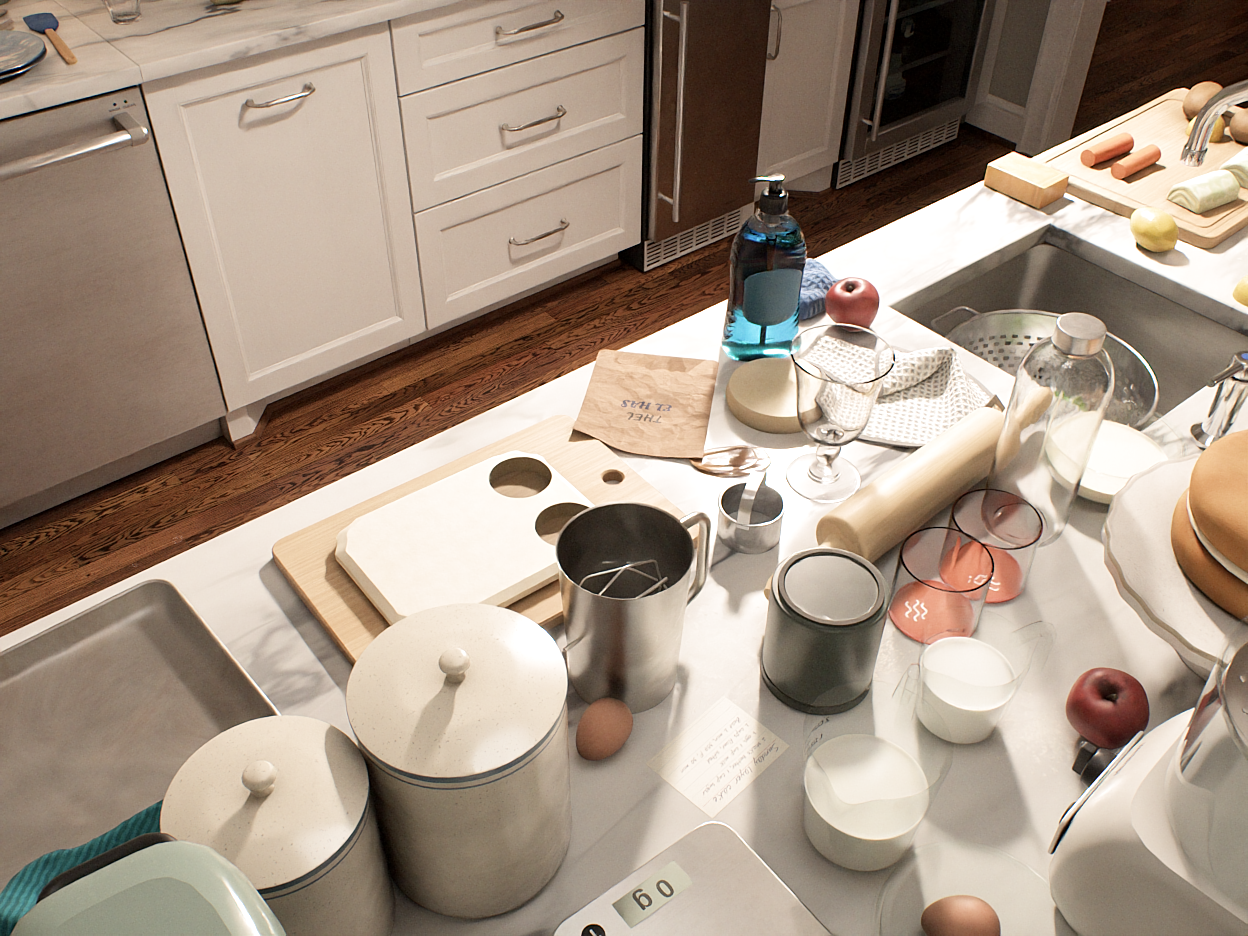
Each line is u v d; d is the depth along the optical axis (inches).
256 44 86.88
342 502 48.33
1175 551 40.18
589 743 38.06
